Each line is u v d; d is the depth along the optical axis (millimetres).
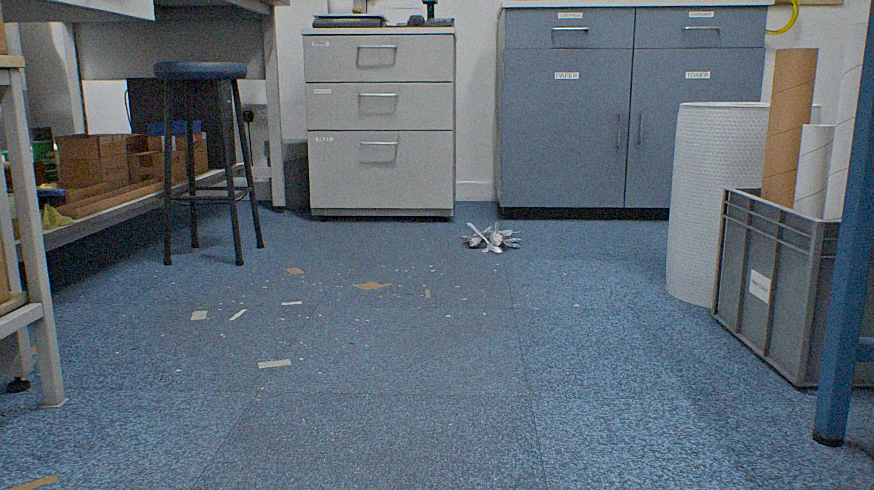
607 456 1045
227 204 3233
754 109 1587
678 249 1776
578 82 2665
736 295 1532
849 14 3043
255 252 2313
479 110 3218
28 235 1138
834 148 1232
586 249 2339
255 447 1074
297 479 987
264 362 1398
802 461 1029
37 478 992
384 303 1773
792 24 3002
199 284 1947
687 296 1768
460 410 1193
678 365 1379
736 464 1022
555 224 2752
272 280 1984
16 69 1091
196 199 2119
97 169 2123
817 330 1245
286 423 1149
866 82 964
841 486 965
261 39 2878
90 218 1764
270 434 1114
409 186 2731
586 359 1411
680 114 1755
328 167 2729
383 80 2641
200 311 1714
